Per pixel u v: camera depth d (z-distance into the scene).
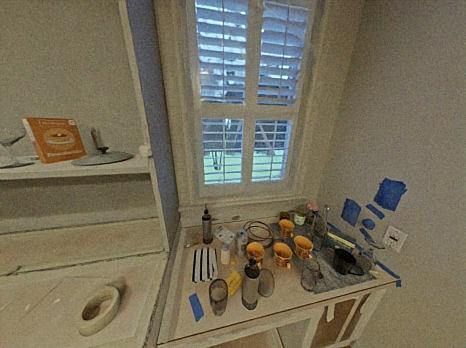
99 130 0.726
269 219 1.103
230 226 1.022
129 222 0.881
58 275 0.569
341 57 0.851
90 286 0.532
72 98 0.664
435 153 0.563
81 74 0.643
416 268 0.630
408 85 0.628
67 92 0.654
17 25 0.559
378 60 0.730
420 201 0.609
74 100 0.668
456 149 0.515
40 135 0.535
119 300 0.473
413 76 0.612
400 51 0.648
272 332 1.017
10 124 0.651
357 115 0.843
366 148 0.804
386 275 0.693
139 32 0.458
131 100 0.711
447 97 0.529
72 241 0.735
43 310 0.462
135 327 0.425
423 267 0.609
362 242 0.848
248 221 1.077
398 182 0.669
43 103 0.650
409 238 0.648
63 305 0.475
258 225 1.035
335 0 0.737
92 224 0.865
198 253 0.791
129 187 0.850
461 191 0.509
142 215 0.926
